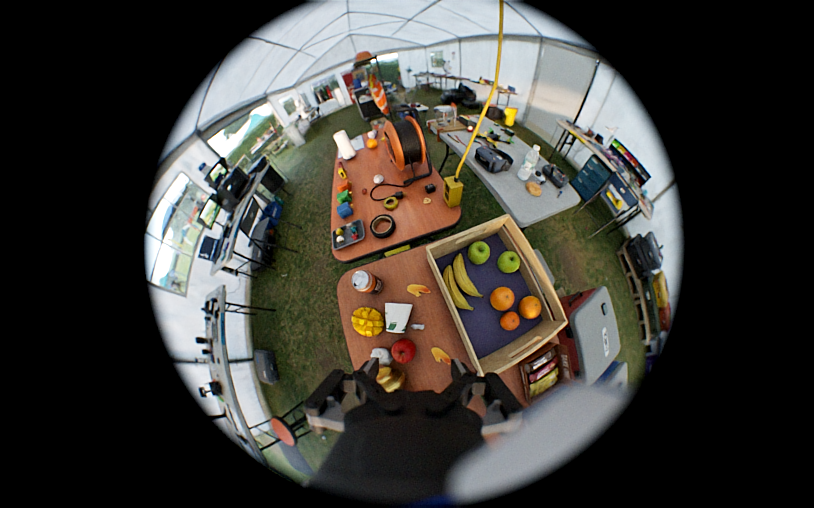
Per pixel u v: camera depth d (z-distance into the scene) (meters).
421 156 0.613
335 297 1.259
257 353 0.880
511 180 0.638
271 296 1.343
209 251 0.769
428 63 3.602
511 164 0.636
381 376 0.330
